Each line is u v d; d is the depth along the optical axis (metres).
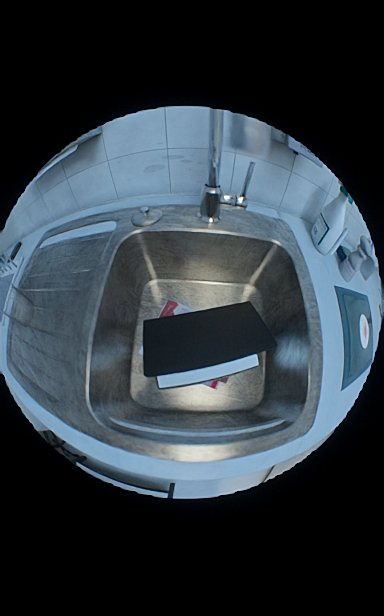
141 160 0.251
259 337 0.279
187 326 0.322
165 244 0.338
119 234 0.301
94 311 0.235
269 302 0.383
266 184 0.283
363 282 0.261
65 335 0.223
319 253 0.289
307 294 0.241
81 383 0.188
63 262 0.290
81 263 0.284
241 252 0.339
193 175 0.300
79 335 0.223
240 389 0.336
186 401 0.330
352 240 0.299
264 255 0.335
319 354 0.195
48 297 0.255
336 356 0.190
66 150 0.103
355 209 0.161
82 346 0.212
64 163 0.175
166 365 0.256
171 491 0.414
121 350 0.320
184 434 0.187
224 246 0.330
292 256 0.277
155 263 0.396
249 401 0.321
